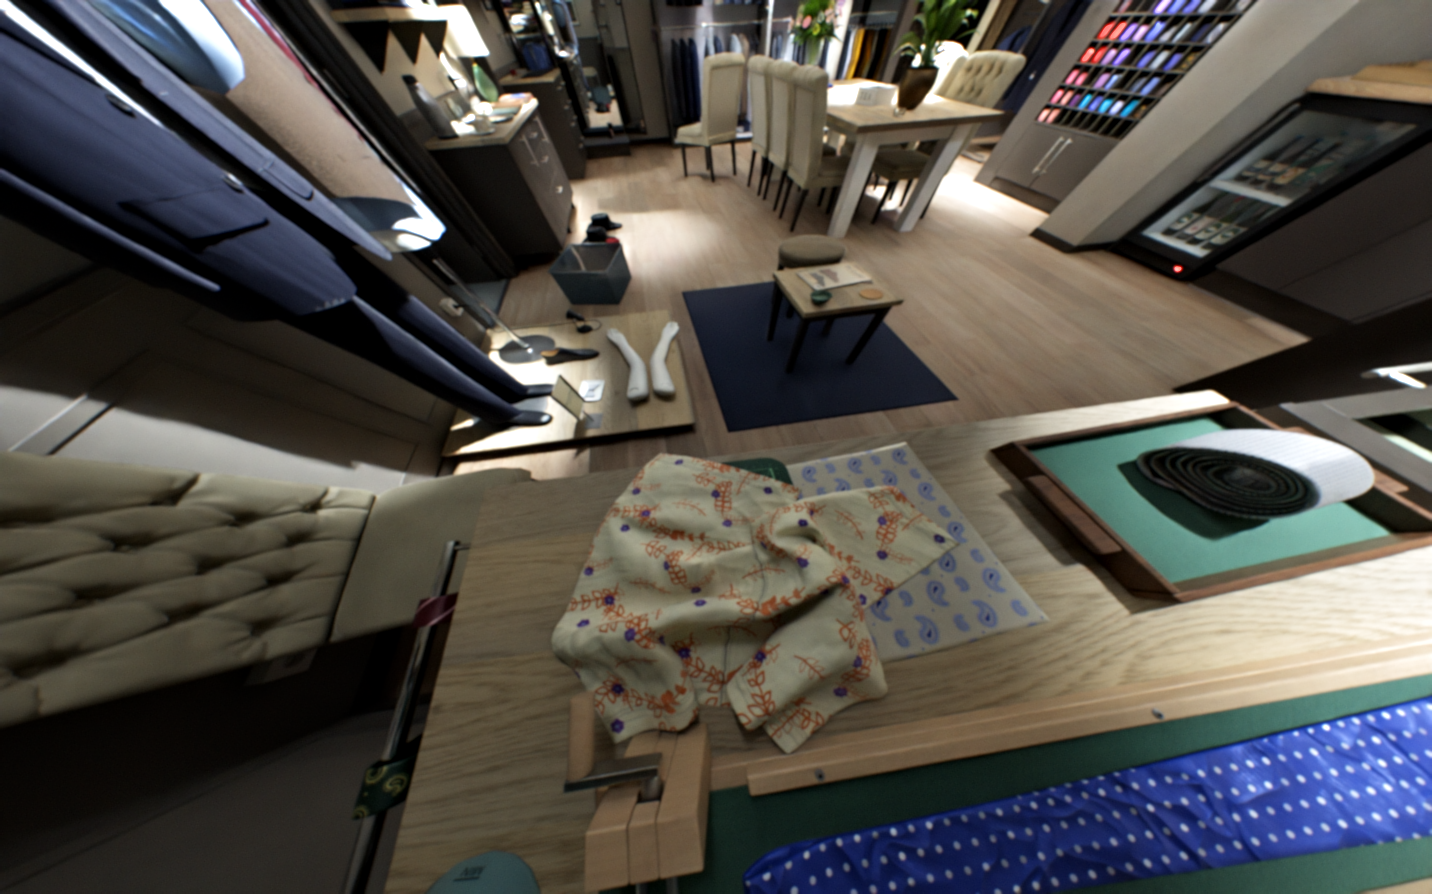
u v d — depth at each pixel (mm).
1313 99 1424
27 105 377
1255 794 181
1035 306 1868
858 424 1403
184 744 588
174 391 671
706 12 3539
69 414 550
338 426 960
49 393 540
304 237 611
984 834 176
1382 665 208
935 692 228
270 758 644
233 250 536
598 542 301
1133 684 224
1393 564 265
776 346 1740
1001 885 166
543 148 2388
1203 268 1861
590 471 1315
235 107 647
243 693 668
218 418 724
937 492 320
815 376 1587
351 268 748
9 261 533
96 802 501
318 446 899
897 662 240
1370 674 205
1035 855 171
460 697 238
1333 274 1476
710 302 2030
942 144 2010
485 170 1783
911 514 304
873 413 1437
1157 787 184
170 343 681
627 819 150
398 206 917
